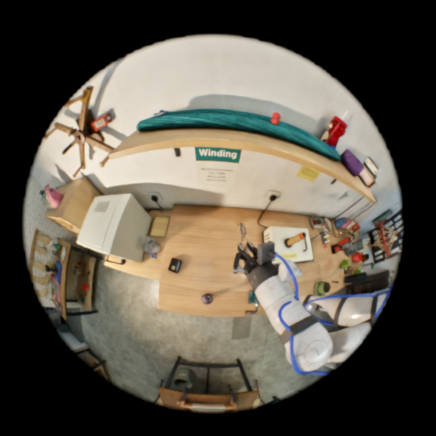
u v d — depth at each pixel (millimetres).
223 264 644
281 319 120
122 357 614
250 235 724
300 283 577
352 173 198
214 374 688
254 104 233
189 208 801
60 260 592
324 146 178
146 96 190
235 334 1035
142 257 697
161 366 694
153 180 597
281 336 103
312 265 626
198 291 574
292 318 117
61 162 263
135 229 621
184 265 635
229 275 617
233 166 501
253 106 240
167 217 852
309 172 442
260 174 527
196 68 125
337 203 597
